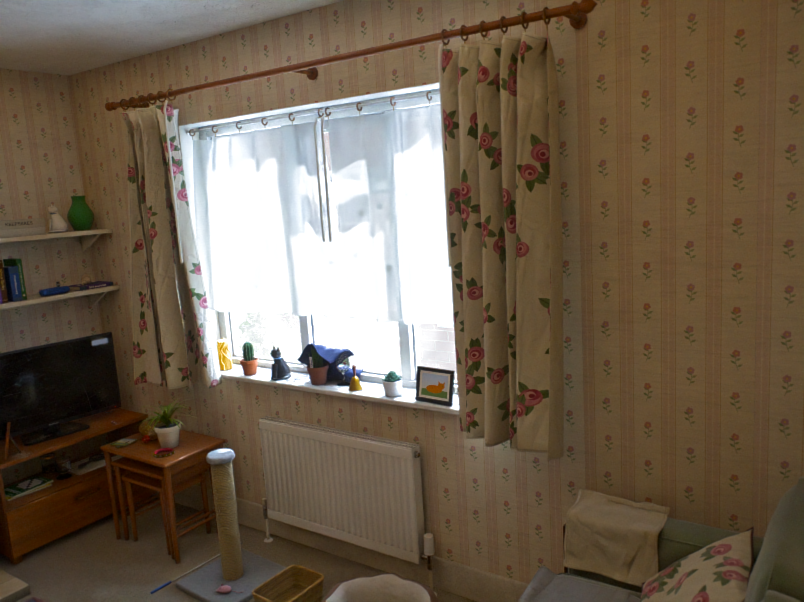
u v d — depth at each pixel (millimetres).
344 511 3014
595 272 2285
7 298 3386
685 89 2039
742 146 1978
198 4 2617
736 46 1946
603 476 2387
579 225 2291
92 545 3443
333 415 3078
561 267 2190
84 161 3862
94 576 3150
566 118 2257
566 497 2481
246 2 2630
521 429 2288
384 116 2759
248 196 3251
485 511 2693
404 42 2367
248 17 2847
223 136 3297
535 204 2181
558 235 2170
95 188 3843
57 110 3771
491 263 2264
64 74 3783
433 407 2688
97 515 3599
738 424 2106
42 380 3508
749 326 2044
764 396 2052
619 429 2326
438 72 2499
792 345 1987
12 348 3619
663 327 2188
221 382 3399
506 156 2166
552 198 2141
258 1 2627
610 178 2207
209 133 3417
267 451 3247
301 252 3110
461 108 2224
